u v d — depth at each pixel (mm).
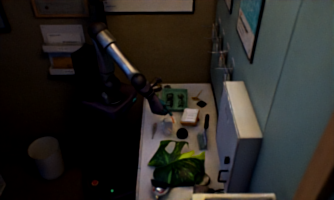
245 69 1139
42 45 1954
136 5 1829
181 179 1441
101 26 1536
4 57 2067
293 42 710
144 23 1918
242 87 1136
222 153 1198
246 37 1091
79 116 2426
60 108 2369
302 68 664
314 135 612
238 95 1098
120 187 2203
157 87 2078
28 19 1893
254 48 1011
